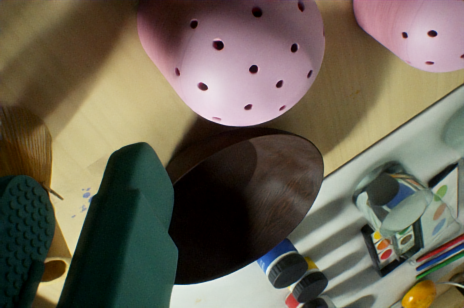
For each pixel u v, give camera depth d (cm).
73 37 32.5
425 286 99.2
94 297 12.2
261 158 49.7
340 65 47.0
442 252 96.9
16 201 17.5
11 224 17.0
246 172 50.3
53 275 28.7
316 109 49.5
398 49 40.3
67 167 39.2
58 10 30.9
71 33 32.3
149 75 37.3
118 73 35.9
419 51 38.8
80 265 13.3
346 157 57.9
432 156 68.3
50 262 29.3
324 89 48.1
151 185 16.4
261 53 28.6
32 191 18.4
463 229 94.1
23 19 30.3
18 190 17.7
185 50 29.2
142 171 16.0
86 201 42.5
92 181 41.4
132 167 15.8
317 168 47.6
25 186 18.1
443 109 61.5
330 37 43.9
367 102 52.9
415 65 40.8
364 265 81.9
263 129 41.1
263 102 30.8
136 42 35.0
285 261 59.7
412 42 38.5
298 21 29.1
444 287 137.4
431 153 67.6
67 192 40.9
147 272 14.1
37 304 48.2
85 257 13.4
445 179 72.4
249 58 28.5
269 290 70.8
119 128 39.2
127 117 38.9
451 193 77.1
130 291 12.8
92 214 14.6
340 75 47.9
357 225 71.0
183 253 49.7
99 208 14.7
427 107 60.3
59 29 31.7
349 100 51.2
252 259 52.2
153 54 33.0
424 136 63.6
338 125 53.1
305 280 66.0
